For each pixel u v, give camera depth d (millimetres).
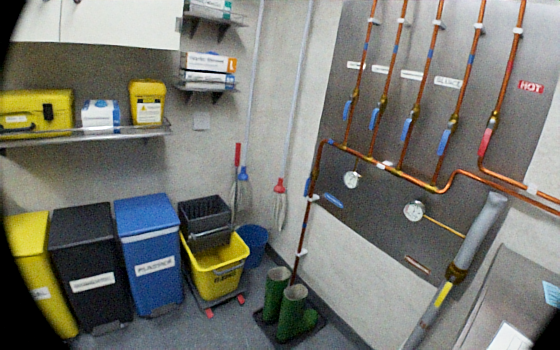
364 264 1070
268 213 1449
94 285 835
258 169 1625
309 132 1282
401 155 847
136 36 720
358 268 1098
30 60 703
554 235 541
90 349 818
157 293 1052
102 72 899
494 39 633
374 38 947
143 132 894
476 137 703
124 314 962
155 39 762
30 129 606
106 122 799
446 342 780
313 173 1180
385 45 914
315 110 1237
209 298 1164
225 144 1404
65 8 558
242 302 1263
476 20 663
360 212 1067
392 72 903
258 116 1486
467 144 725
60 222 815
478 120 695
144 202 1084
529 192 555
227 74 1163
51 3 527
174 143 1208
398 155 913
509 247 637
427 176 833
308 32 1230
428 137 821
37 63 724
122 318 959
